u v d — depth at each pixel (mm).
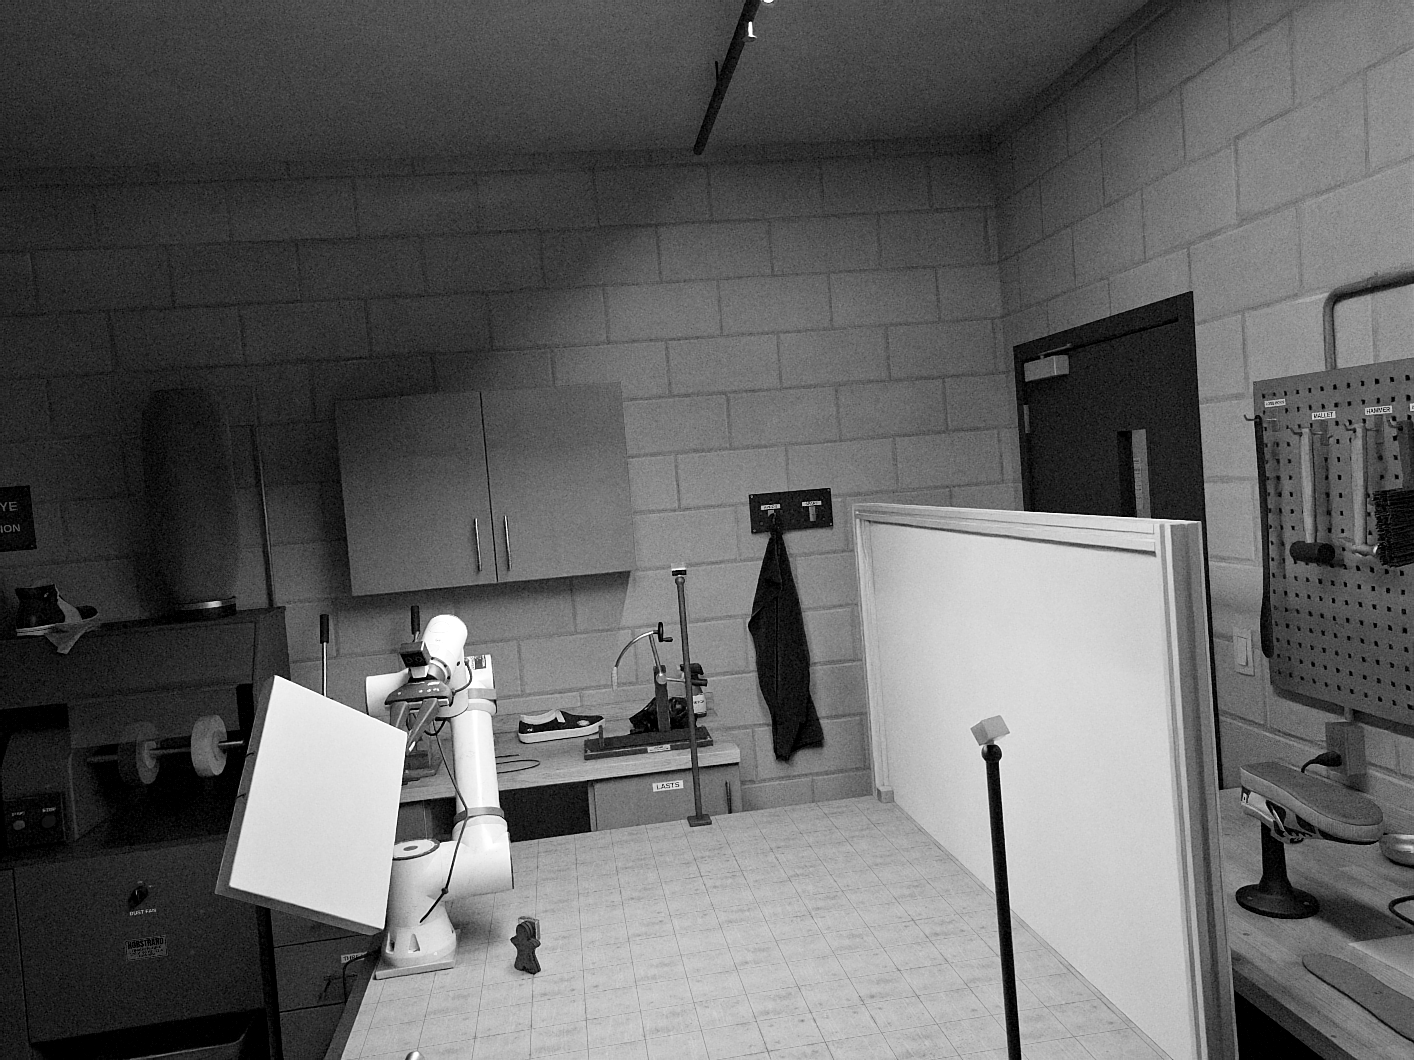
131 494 3536
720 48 2895
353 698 3653
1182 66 2708
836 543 3859
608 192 3706
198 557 3306
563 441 3399
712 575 3802
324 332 3598
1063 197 3375
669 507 3773
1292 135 2337
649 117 3397
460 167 3638
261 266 3564
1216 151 2599
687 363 3764
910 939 2095
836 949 2076
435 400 3342
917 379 3877
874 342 3851
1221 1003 1473
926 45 2997
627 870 2578
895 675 2821
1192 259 2727
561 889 2494
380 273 3615
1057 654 1884
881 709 2953
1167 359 2874
